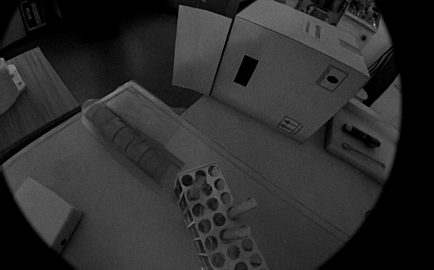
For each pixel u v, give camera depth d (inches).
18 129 14.64
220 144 17.89
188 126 18.57
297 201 15.18
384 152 20.49
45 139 15.01
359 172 18.02
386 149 20.93
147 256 11.02
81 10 71.78
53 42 80.96
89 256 10.25
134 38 92.74
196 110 20.33
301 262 11.72
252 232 13.02
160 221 12.66
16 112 15.71
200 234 9.38
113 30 88.20
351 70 12.53
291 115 17.89
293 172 17.02
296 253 12.20
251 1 20.24
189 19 15.88
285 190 15.68
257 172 16.53
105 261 10.29
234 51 16.75
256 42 15.19
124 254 10.84
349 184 16.87
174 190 13.96
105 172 14.31
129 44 88.38
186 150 16.87
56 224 9.73
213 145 17.56
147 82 72.48
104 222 11.92
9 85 15.64
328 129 20.88
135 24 103.10
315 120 16.80
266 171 16.70
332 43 14.88
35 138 15.52
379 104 72.63
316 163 18.09
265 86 17.39
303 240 12.91
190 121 19.18
